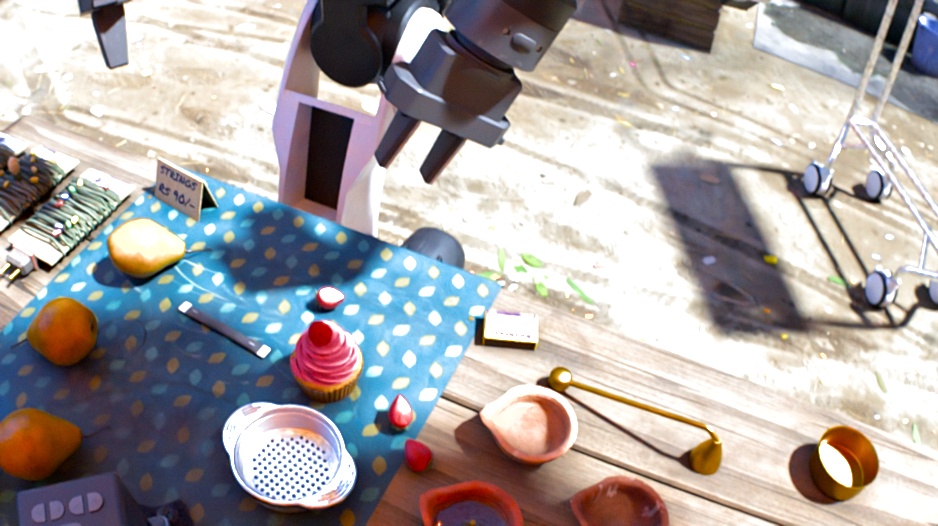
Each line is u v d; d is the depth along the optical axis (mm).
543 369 711
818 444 633
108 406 641
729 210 2254
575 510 570
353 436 644
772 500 614
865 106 2904
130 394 653
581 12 3208
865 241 2210
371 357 708
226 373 681
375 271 789
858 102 2187
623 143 2465
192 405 652
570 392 694
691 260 2072
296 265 787
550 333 744
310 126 981
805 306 1971
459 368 706
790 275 2059
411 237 1541
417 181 2234
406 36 884
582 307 1913
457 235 2075
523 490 617
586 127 2515
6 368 657
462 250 1556
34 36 2861
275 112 946
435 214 2130
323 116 965
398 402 640
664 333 1867
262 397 665
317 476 611
